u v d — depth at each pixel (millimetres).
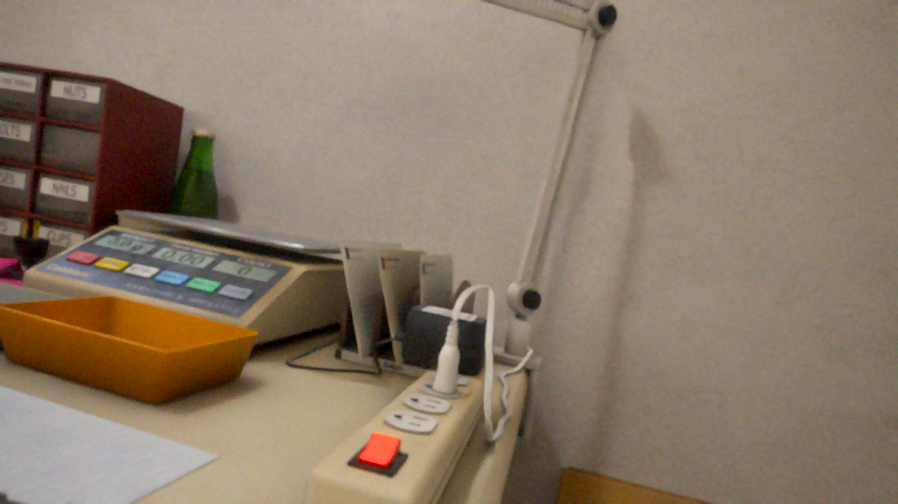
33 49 1014
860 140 762
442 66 870
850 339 768
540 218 745
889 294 758
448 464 333
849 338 768
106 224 799
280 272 605
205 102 949
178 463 311
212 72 946
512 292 743
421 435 324
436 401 387
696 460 808
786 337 783
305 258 722
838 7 764
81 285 561
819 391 776
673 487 815
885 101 755
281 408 425
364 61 894
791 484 785
